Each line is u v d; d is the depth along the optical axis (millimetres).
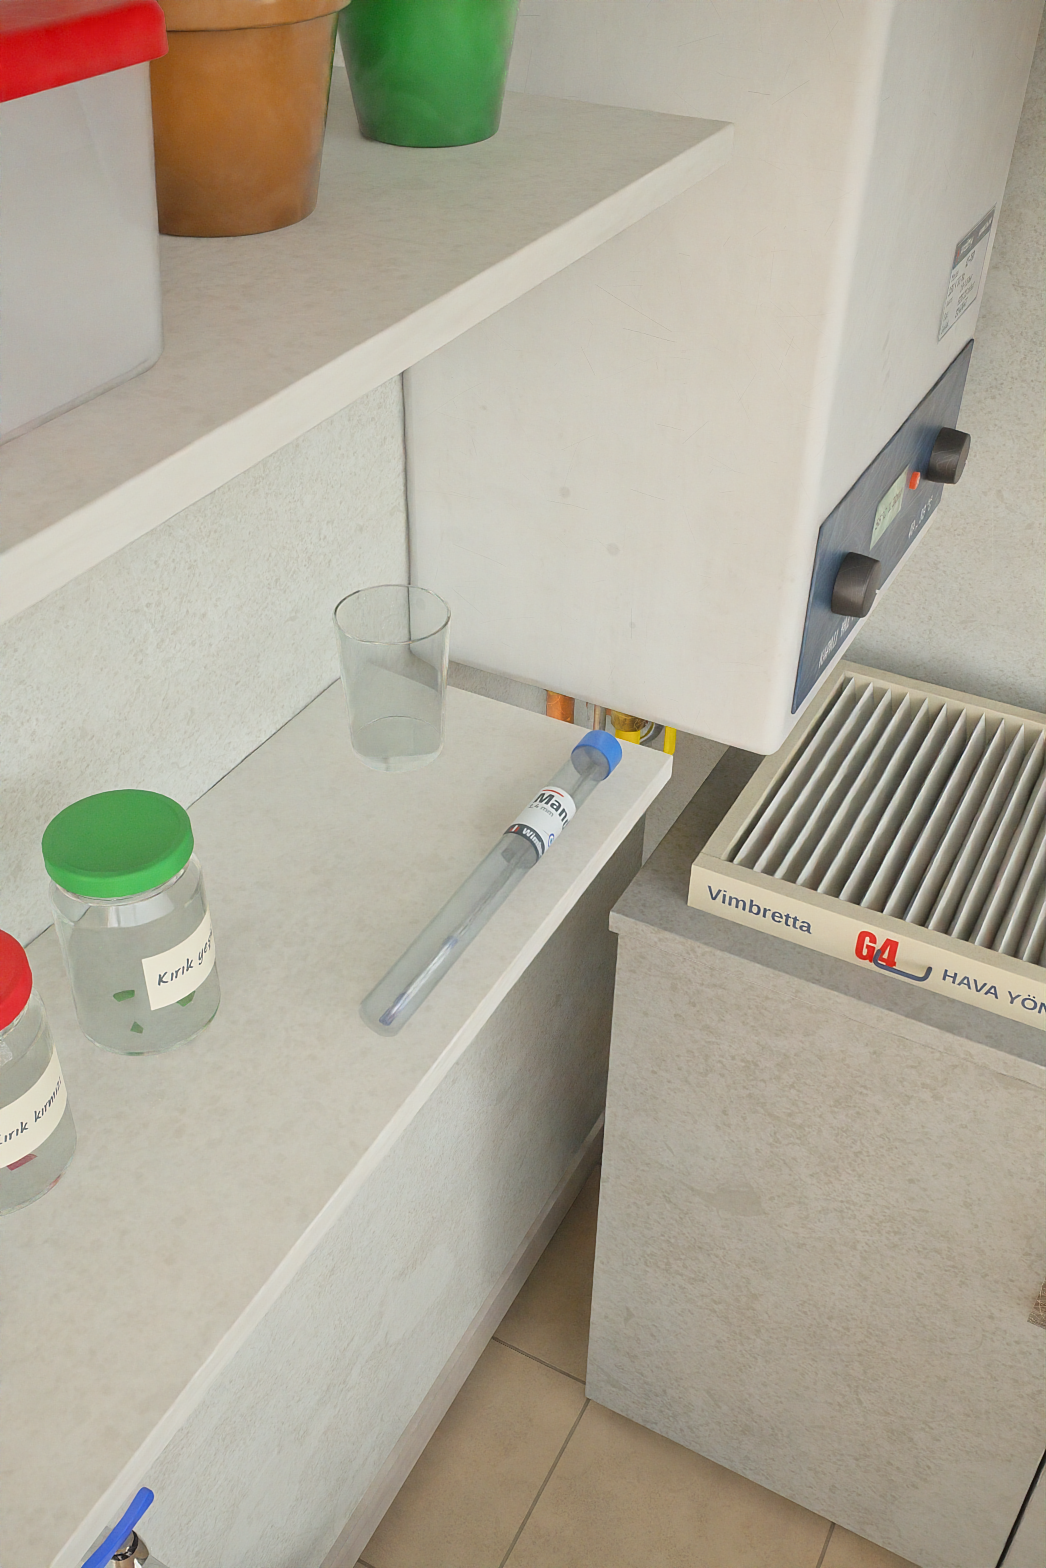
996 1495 1409
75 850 690
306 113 560
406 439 1001
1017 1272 1234
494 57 665
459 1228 1620
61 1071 673
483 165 660
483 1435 1725
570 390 918
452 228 589
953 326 1088
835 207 783
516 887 851
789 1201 1324
